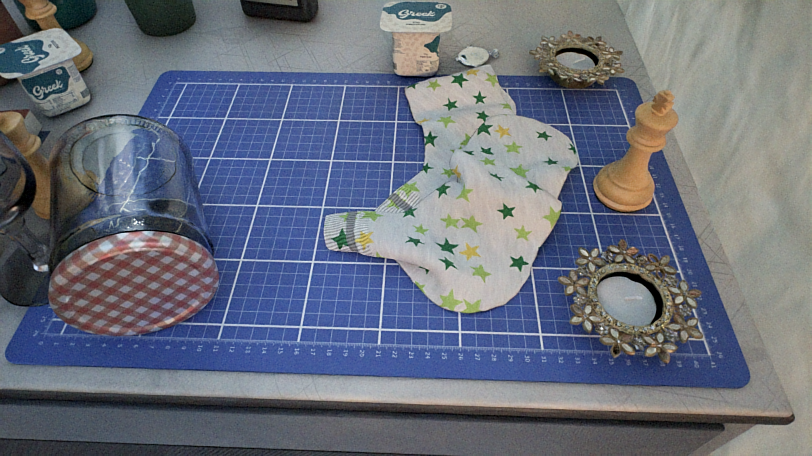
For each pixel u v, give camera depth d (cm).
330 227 36.4
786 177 44.5
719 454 53.2
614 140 43.2
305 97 47.2
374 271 35.2
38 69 41.6
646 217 37.9
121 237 26.3
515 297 33.8
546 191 35.9
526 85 48.0
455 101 45.4
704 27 57.8
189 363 31.1
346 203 39.0
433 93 45.3
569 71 45.9
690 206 38.8
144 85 48.9
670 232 37.0
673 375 30.4
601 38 49.0
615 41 52.8
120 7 58.0
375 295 34.0
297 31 54.6
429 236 36.3
